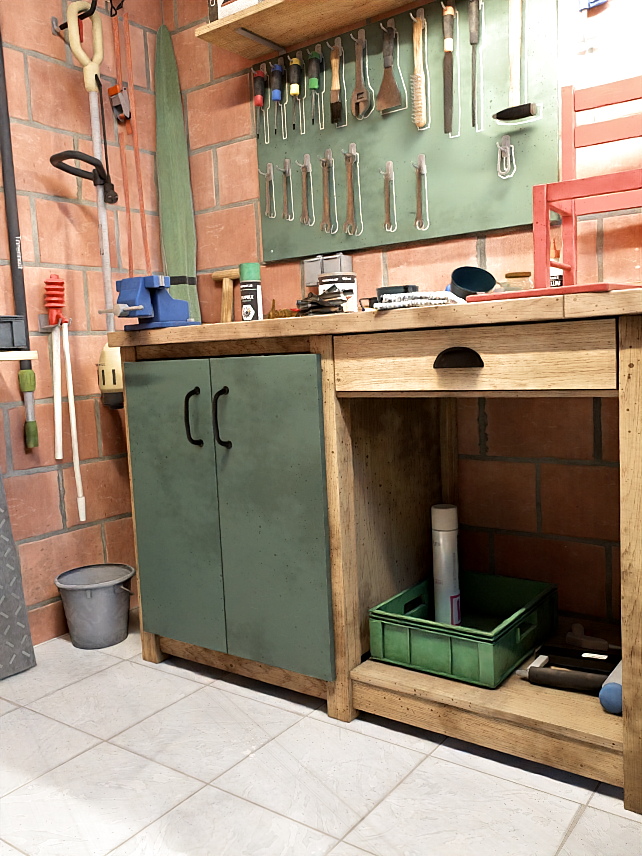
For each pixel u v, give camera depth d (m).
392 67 2.041
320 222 2.263
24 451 2.194
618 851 1.228
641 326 1.227
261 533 1.747
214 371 1.779
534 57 1.840
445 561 1.840
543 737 1.423
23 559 2.199
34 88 2.198
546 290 1.287
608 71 1.766
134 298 1.821
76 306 2.324
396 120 2.077
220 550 1.834
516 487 2.011
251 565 1.777
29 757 1.605
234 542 1.802
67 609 2.173
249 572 1.783
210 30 2.146
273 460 1.701
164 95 2.509
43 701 1.865
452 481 2.062
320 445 1.618
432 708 1.562
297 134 2.277
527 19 1.841
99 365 2.235
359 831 1.307
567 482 1.926
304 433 1.639
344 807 1.375
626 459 1.264
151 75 2.544
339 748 1.577
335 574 1.654
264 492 1.727
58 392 2.233
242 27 2.133
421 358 1.470
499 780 1.437
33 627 2.230
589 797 1.375
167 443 1.903
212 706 1.792
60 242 2.275
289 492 1.683
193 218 2.554
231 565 1.816
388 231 2.129
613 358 1.258
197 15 2.487
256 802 1.404
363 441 1.739
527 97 1.860
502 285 1.972
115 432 2.452
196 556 1.885
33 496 2.221
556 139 1.830
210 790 1.450
